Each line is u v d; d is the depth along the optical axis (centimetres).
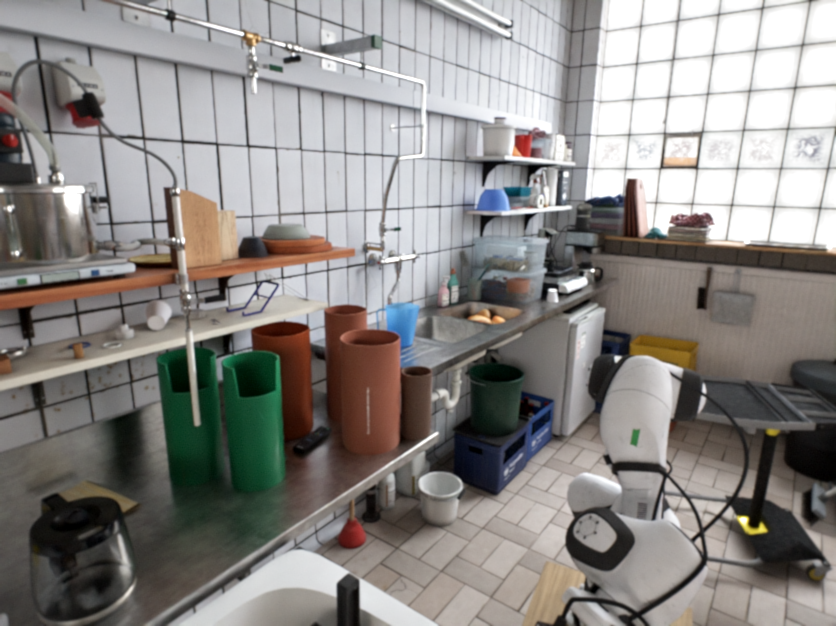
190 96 168.9
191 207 145.0
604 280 384.2
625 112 398.1
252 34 162.0
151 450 175.1
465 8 274.6
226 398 148.3
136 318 165.9
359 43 198.8
